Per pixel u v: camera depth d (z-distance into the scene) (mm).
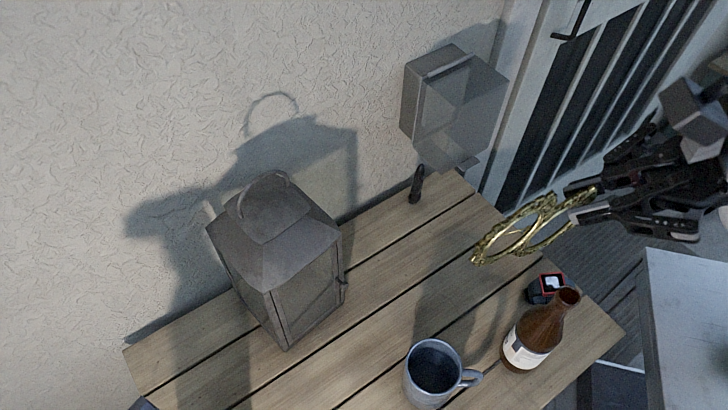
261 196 580
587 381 1240
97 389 850
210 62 528
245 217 571
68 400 819
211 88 553
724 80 360
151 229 653
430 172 1040
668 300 848
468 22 754
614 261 1702
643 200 438
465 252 888
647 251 907
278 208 573
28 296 605
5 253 541
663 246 1738
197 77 532
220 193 686
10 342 643
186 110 553
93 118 492
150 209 627
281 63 588
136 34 459
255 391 734
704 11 1334
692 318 829
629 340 1530
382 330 784
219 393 724
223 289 869
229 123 605
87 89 468
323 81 653
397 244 881
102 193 564
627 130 1709
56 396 791
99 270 648
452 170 988
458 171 1122
